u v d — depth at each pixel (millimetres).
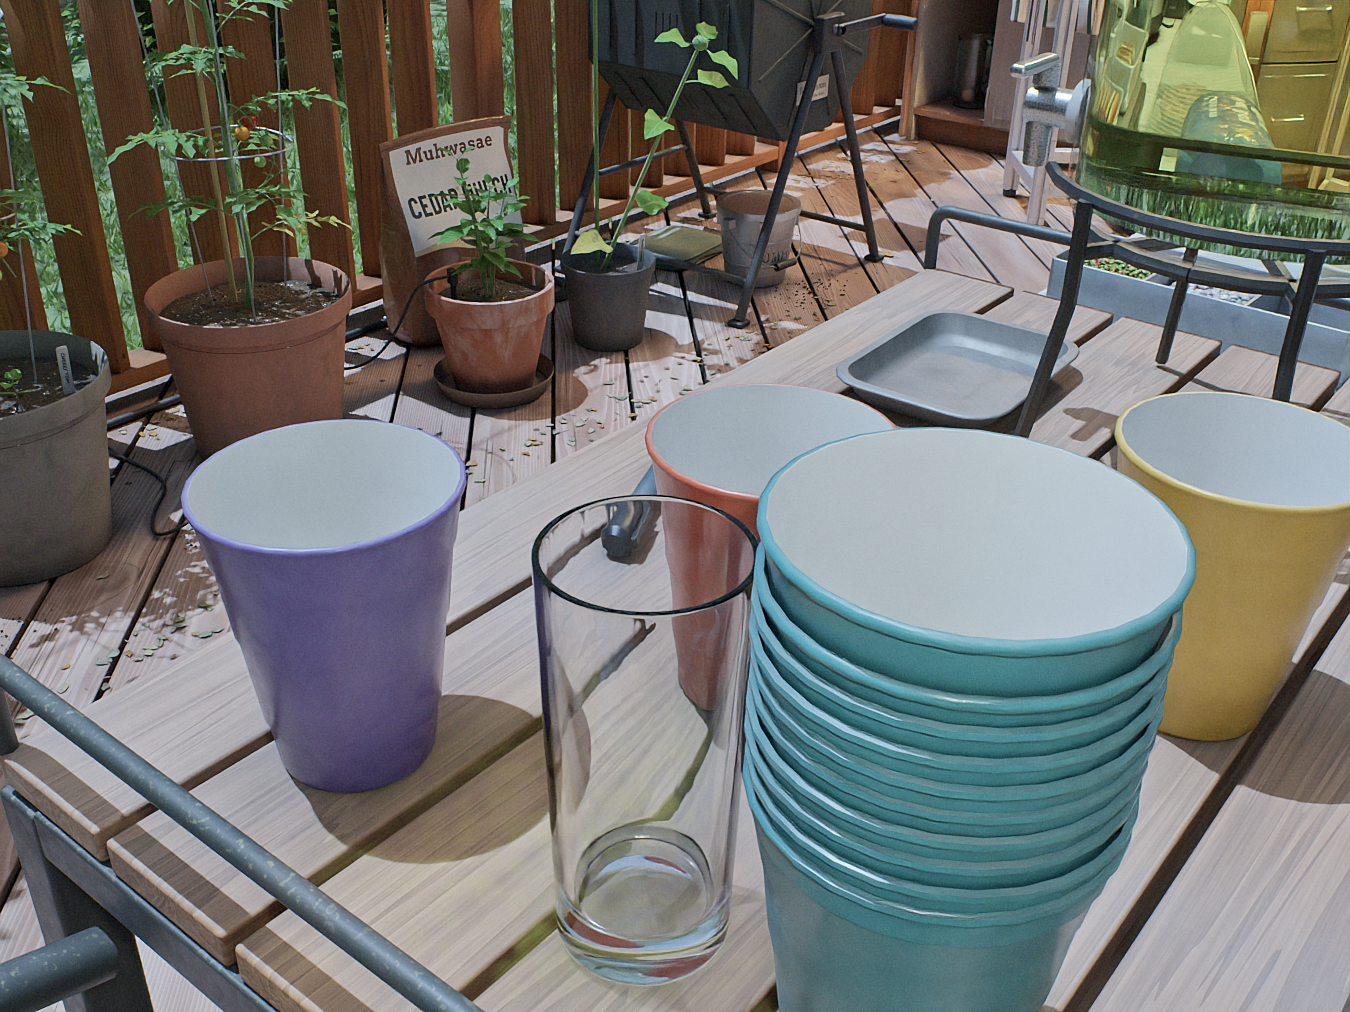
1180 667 520
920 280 996
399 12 2953
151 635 2031
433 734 522
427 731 513
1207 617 501
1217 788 525
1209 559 488
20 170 6222
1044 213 3725
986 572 356
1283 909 463
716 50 2952
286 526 517
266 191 2271
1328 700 565
